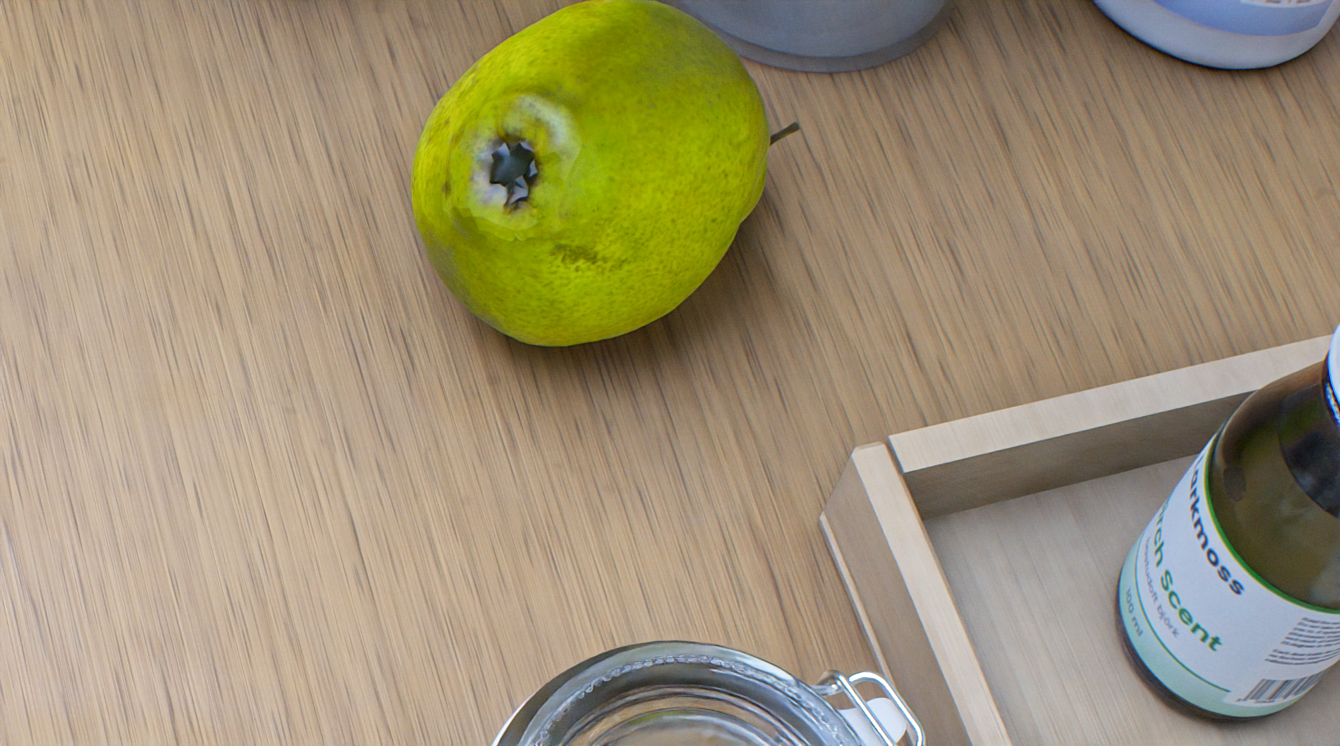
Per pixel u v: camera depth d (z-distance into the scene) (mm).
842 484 492
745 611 503
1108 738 490
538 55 467
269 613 500
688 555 507
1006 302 533
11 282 526
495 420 518
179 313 525
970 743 463
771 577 506
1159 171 549
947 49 559
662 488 513
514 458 514
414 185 489
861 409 522
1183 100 557
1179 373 493
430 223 484
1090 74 558
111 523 506
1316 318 536
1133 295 536
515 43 477
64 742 488
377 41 553
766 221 539
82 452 512
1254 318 535
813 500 513
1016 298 534
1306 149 553
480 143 468
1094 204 544
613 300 483
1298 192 548
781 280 533
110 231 532
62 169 537
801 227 538
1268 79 560
